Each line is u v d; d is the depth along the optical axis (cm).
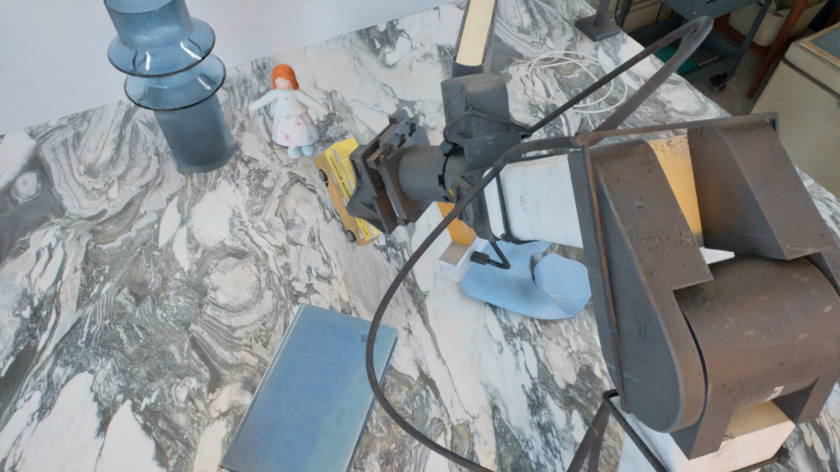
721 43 215.9
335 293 70.9
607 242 25.0
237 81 95.4
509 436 60.7
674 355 22.0
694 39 29.1
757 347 22.6
